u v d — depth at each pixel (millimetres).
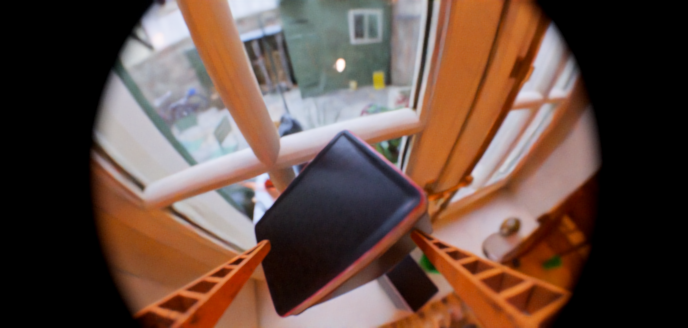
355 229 83
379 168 90
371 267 108
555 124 369
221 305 50
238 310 344
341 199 95
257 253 86
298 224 105
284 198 123
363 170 95
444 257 65
